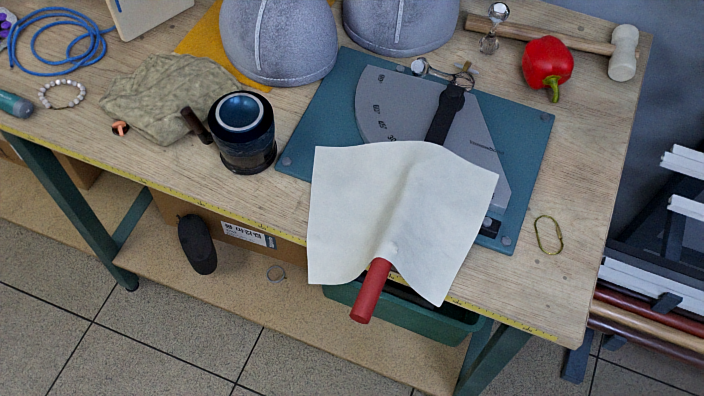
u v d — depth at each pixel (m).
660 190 1.443
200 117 0.983
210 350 1.735
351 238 0.911
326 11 0.977
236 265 1.621
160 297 1.804
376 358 1.514
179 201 1.515
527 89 1.054
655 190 1.489
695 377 1.735
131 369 1.704
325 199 0.935
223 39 1.018
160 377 1.696
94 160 0.974
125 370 1.702
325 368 1.719
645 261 1.265
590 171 0.979
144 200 1.705
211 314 1.784
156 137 0.944
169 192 0.963
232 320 1.777
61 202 1.356
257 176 0.958
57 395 1.666
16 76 1.038
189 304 1.797
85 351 1.724
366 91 1.004
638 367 1.744
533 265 0.899
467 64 1.041
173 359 1.720
